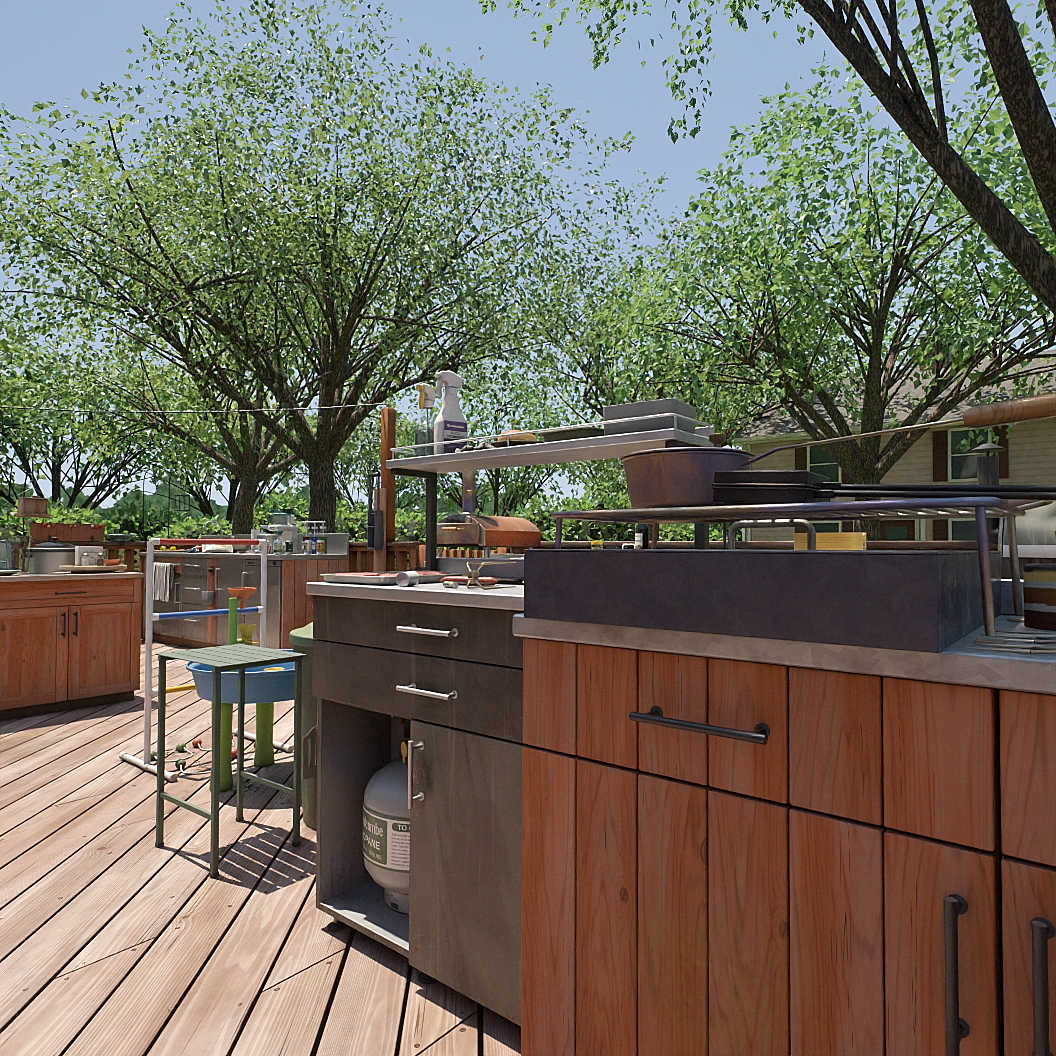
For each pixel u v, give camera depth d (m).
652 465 1.045
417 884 1.559
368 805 1.772
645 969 0.856
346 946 1.748
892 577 0.660
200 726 3.850
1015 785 0.630
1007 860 0.634
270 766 3.157
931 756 0.671
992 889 0.640
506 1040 1.415
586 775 0.914
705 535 1.566
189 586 6.689
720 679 0.803
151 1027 1.454
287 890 2.024
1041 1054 0.586
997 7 4.709
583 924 0.913
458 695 1.492
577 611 0.882
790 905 0.751
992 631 0.697
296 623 5.811
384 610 1.646
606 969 0.890
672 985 0.834
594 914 0.903
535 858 0.963
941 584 0.651
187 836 2.396
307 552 5.958
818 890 0.732
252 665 2.197
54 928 1.825
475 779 1.456
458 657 1.494
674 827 0.835
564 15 7.889
